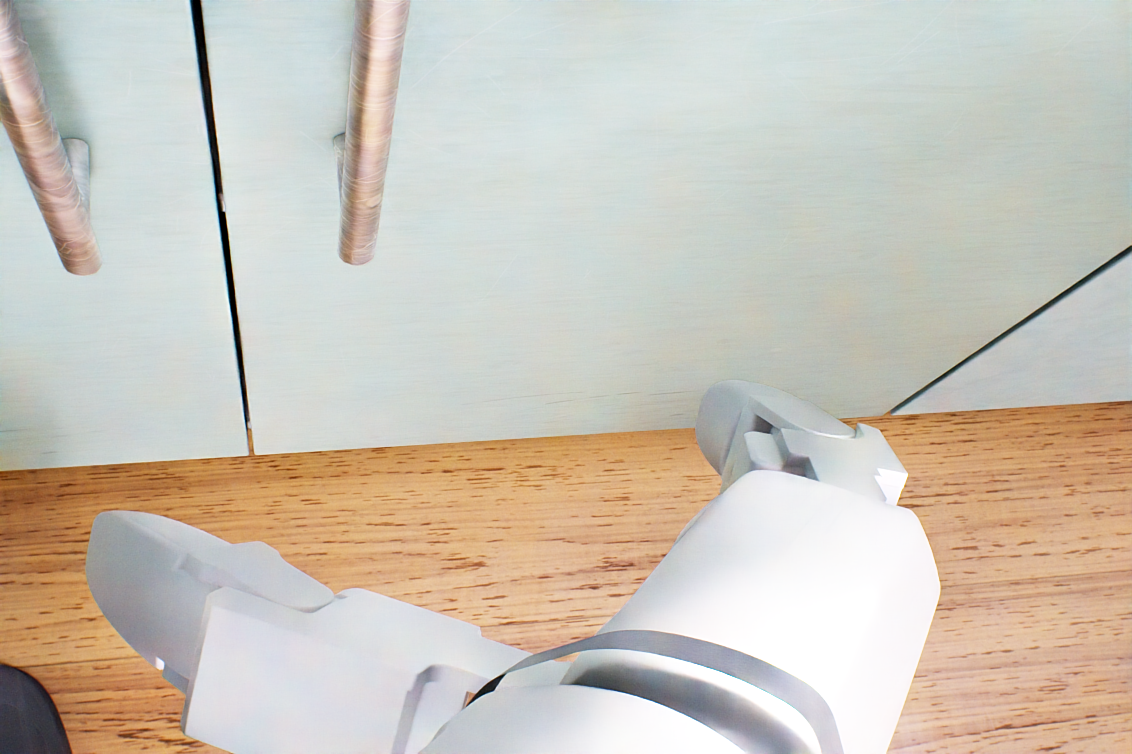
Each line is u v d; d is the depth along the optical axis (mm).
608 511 978
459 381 745
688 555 207
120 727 873
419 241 554
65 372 662
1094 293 714
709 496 994
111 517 245
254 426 787
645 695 181
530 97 448
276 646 208
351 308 619
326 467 959
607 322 676
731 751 166
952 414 1050
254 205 505
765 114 478
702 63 439
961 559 1005
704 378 791
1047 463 1046
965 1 419
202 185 485
